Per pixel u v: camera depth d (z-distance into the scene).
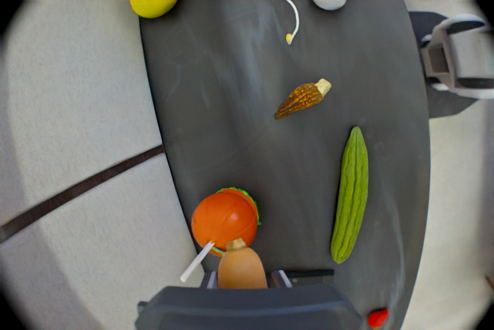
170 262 0.337
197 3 0.295
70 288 0.172
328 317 0.096
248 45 0.298
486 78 0.316
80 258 0.196
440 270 1.142
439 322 1.245
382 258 0.335
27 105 0.153
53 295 0.150
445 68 0.580
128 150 0.291
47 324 0.129
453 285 1.138
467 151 0.928
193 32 0.310
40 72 0.164
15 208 0.135
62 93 0.195
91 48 0.230
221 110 0.334
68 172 0.201
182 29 0.312
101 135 0.249
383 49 0.254
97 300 0.199
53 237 0.170
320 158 0.318
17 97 0.141
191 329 0.088
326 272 0.359
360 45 0.262
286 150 0.327
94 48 0.234
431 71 0.628
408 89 0.260
